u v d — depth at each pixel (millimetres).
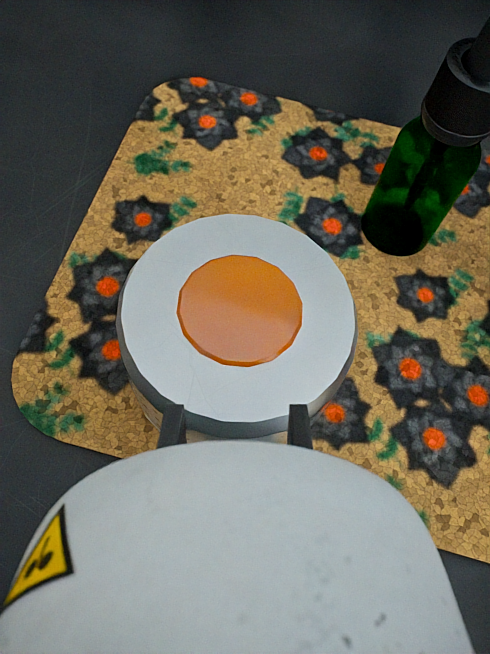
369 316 199
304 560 72
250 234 161
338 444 177
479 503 173
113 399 177
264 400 139
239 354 143
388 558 78
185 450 91
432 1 289
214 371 141
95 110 235
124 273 198
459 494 173
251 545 73
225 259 155
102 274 197
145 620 65
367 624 67
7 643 72
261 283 153
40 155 221
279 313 149
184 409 136
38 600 74
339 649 63
